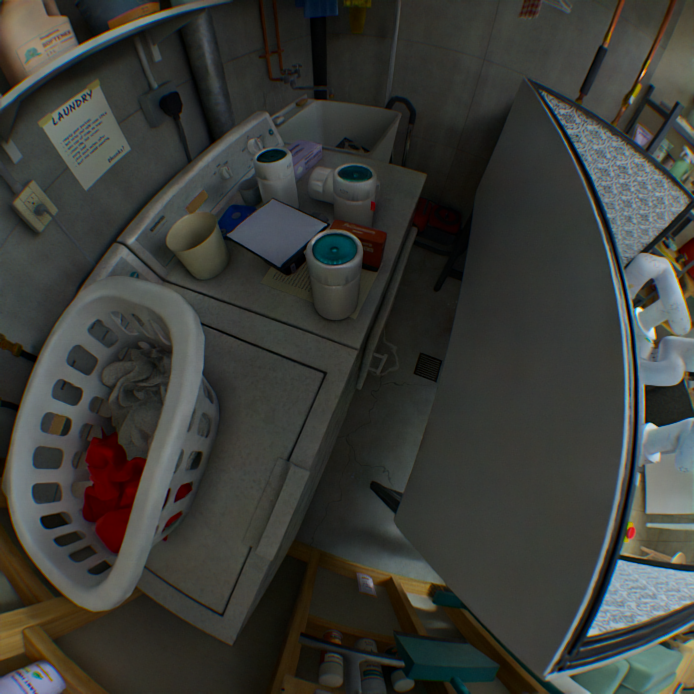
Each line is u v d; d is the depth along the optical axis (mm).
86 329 357
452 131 1253
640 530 1039
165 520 331
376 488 1125
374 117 1166
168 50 412
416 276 1732
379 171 779
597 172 637
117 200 595
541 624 103
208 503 446
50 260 462
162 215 566
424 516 429
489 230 658
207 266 579
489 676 311
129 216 666
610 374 156
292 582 862
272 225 532
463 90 992
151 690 166
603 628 105
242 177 746
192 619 350
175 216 599
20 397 454
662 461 1034
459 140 1288
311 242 437
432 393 1459
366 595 932
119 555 208
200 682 244
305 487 546
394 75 1051
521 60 685
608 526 104
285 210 553
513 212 489
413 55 902
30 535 196
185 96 592
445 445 488
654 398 1225
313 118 1219
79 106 313
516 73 765
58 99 247
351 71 1096
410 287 1700
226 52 591
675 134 433
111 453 349
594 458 145
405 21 724
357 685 279
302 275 622
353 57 1006
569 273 249
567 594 102
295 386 530
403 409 1429
